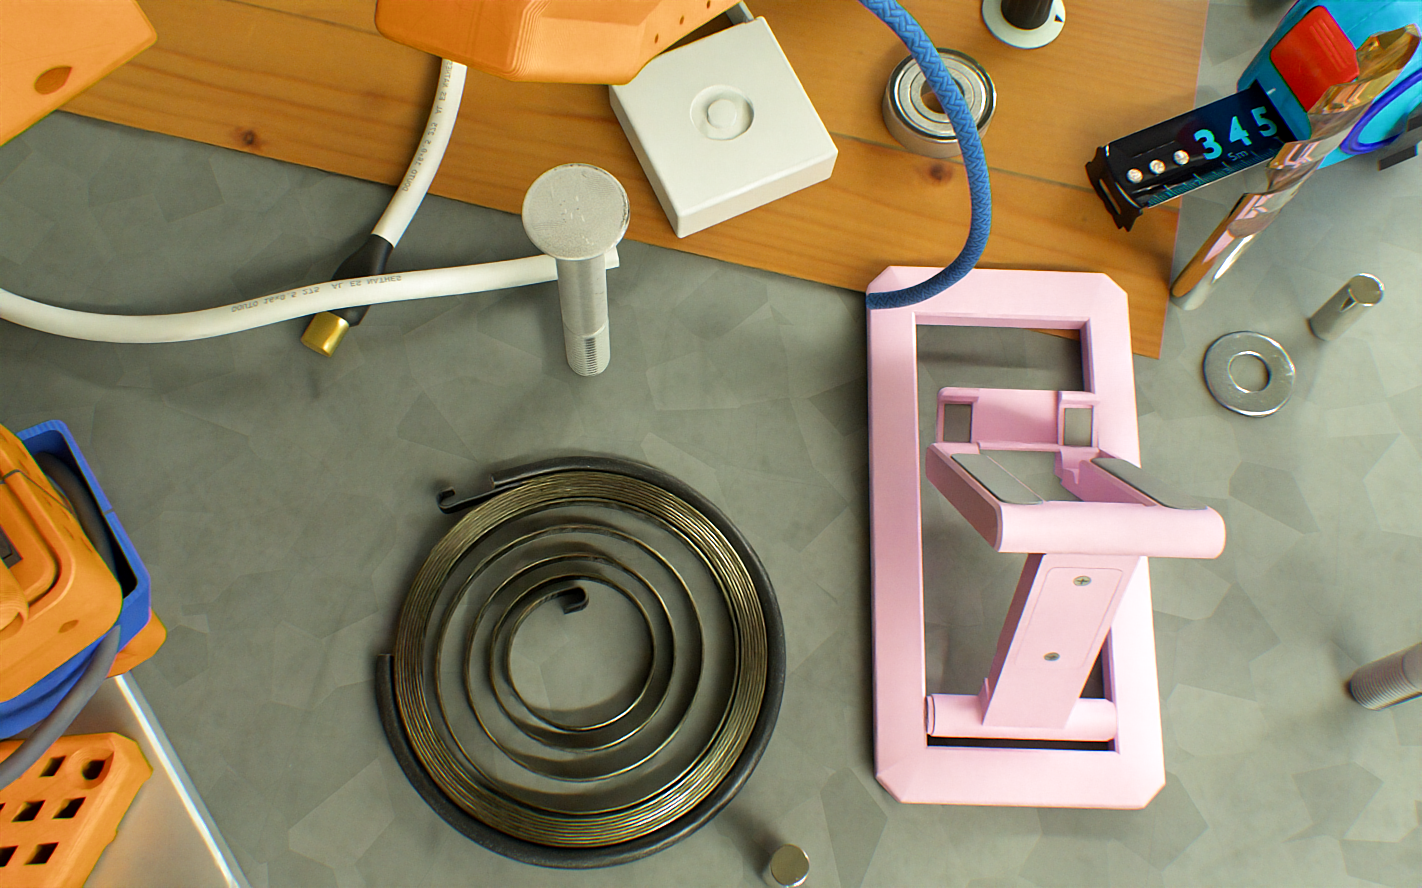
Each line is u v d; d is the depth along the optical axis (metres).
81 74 0.173
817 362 0.425
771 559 0.405
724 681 0.394
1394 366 0.429
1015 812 0.384
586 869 0.377
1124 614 0.394
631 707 0.384
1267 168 0.369
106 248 0.432
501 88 0.451
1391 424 0.423
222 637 0.395
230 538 0.404
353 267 0.420
